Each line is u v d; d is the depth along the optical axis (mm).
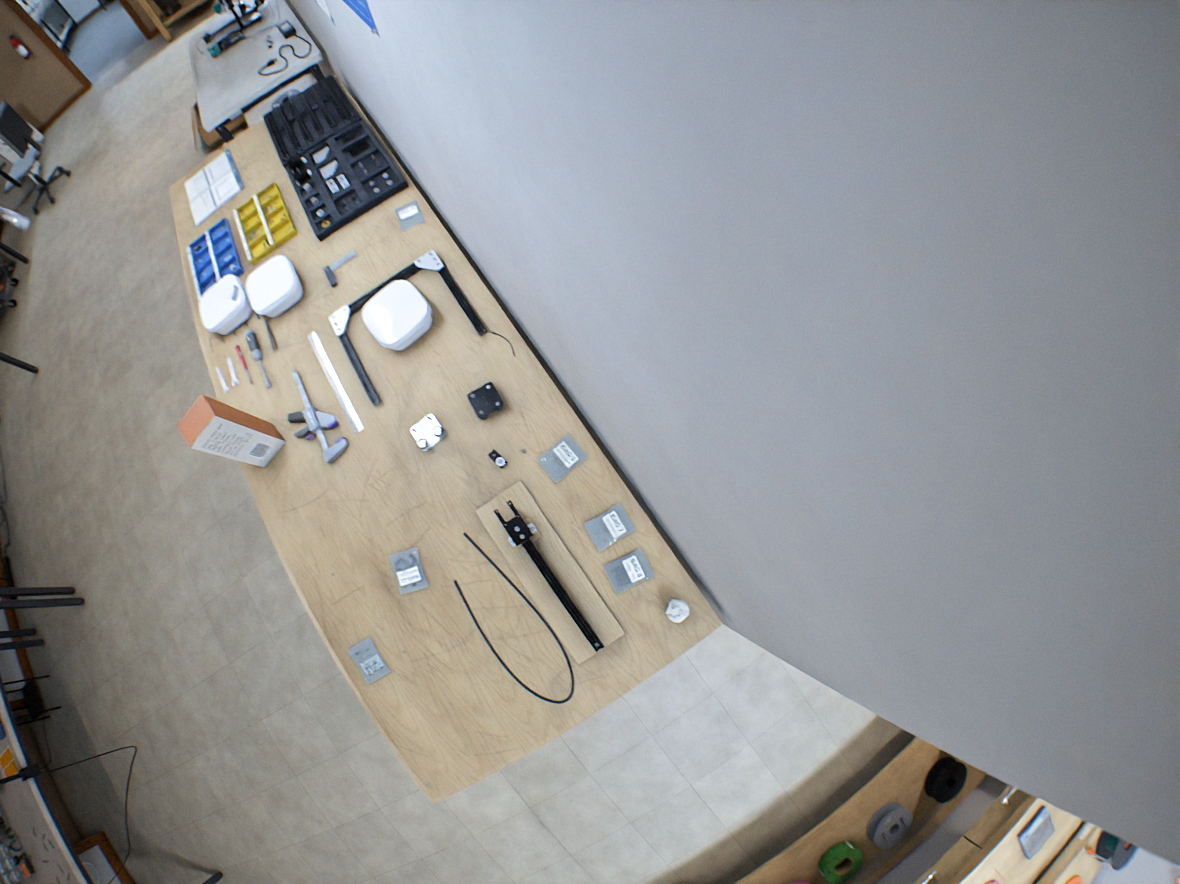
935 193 119
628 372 564
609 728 1639
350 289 1099
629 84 220
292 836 1459
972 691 232
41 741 1413
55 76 2407
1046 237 91
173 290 2101
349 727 1615
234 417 832
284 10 1497
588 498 982
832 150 146
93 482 1831
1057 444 119
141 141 2472
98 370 1990
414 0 376
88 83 2800
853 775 1558
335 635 905
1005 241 105
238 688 1629
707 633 916
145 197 2301
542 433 1014
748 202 207
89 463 1856
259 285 1029
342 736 1603
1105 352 88
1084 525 117
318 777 1549
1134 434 87
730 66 158
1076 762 144
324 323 1077
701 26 153
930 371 165
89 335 2048
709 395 392
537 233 545
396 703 873
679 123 210
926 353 162
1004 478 151
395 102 809
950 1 72
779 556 456
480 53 344
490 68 349
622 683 892
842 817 1330
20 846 684
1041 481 132
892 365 184
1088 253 80
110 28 3295
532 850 1499
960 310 136
